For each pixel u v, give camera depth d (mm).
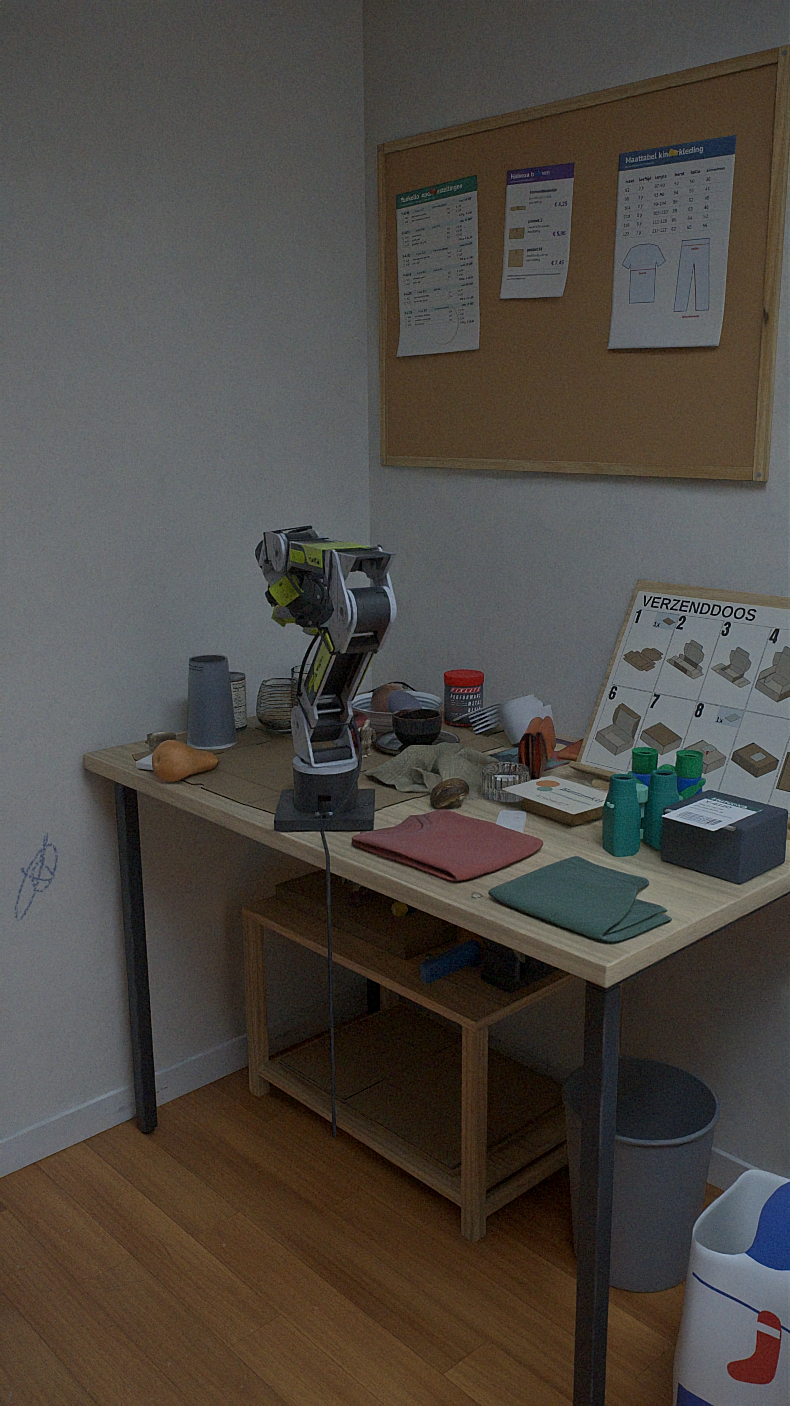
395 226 2287
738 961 2002
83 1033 2229
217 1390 1679
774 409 1790
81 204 1959
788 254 1734
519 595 2225
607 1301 1466
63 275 1958
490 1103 2201
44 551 2016
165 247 2074
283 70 2175
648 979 2151
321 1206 2064
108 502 2082
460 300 2196
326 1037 2437
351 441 2428
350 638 1547
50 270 1942
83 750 2130
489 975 1988
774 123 1703
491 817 1756
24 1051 2151
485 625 2301
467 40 2098
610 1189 1427
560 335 2044
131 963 2189
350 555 1511
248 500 2281
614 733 1903
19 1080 2154
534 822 1733
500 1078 2282
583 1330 1469
